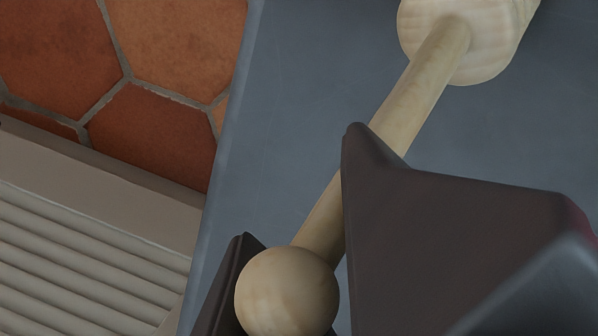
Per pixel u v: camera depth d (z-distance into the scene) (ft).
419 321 0.333
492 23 0.687
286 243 0.923
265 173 0.897
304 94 0.853
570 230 0.302
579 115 0.789
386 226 0.412
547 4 0.760
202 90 4.286
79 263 3.868
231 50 4.165
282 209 0.908
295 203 0.902
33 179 4.113
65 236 3.951
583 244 0.302
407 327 0.336
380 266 0.388
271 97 0.863
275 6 0.826
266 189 0.904
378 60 0.820
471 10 0.687
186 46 4.219
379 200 0.438
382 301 0.365
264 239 0.928
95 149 4.582
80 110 4.518
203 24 4.152
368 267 0.397
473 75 0.708
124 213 4.069
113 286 3.840
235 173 0.907
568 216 0.310
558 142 0.804
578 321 0.308
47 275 3.809
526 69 0.786
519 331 0.310
